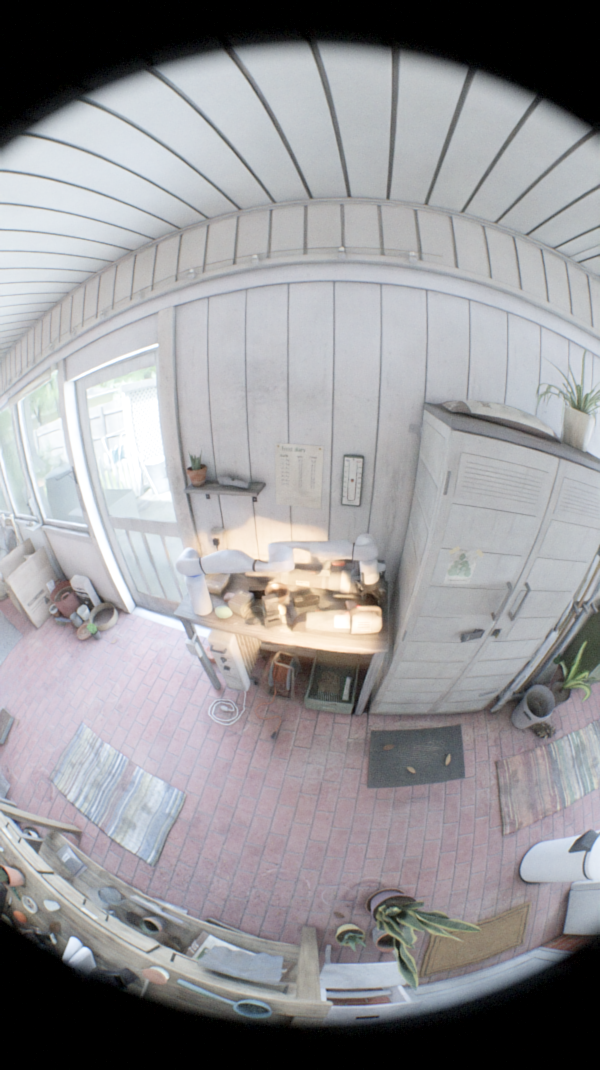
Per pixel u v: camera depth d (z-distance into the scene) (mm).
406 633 1066
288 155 210
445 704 1371
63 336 911
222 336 990
